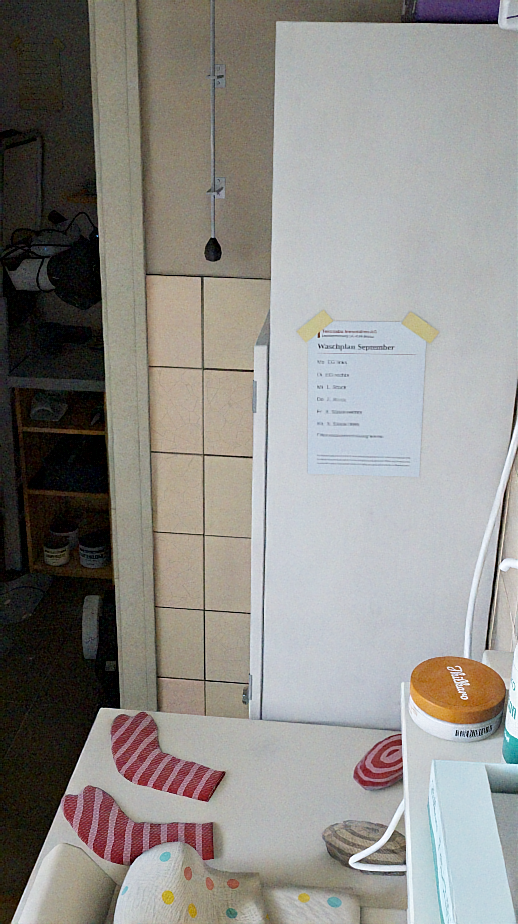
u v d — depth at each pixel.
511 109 1.150
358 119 1.172
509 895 0.634
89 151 3.521
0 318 3.277
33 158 3.551
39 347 3.605
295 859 1.238
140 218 1.552
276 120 1.182
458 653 1.433
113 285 1.601
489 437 1.304
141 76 1.493
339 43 1.143
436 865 0.704
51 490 3.514
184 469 1.725
